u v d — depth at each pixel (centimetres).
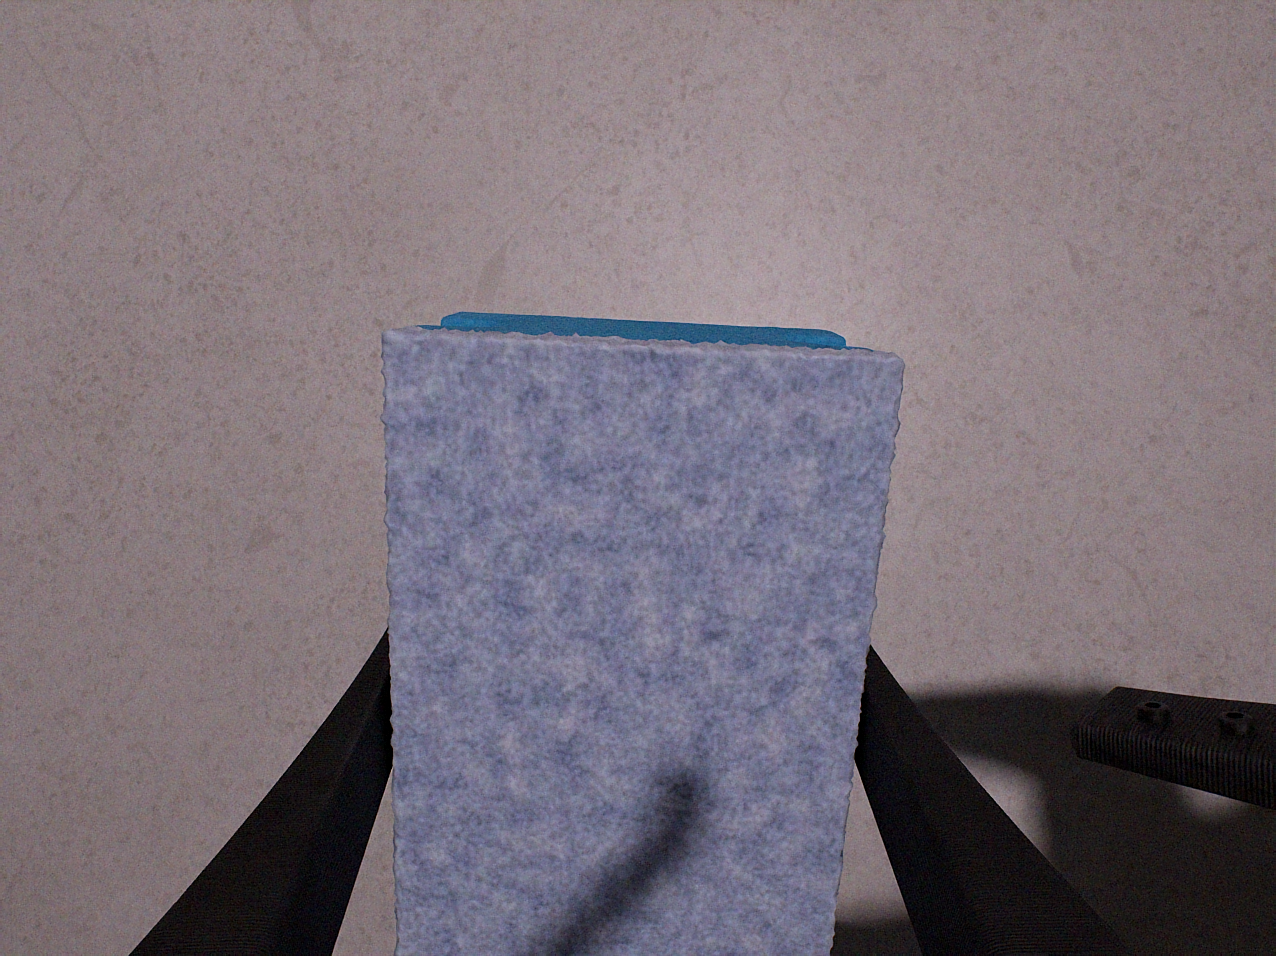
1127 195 25.1
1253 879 24.0
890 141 25.7
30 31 27.8
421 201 26.6
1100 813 24.4
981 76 25.6
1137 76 25.3
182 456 26.8
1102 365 25.0
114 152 27.4
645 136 26.2
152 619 26.6
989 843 9.8
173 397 26.9
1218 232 24.9
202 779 26.2
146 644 26.6
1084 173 25.3
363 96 26.9
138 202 27.3
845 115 25.8
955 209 25.5
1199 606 24.5
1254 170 24.9
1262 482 24.5
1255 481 24.5
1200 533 24.5
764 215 25.9
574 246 26.2
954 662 24.8
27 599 26.9
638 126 26.3
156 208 27.2
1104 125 25.3
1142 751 7.8
